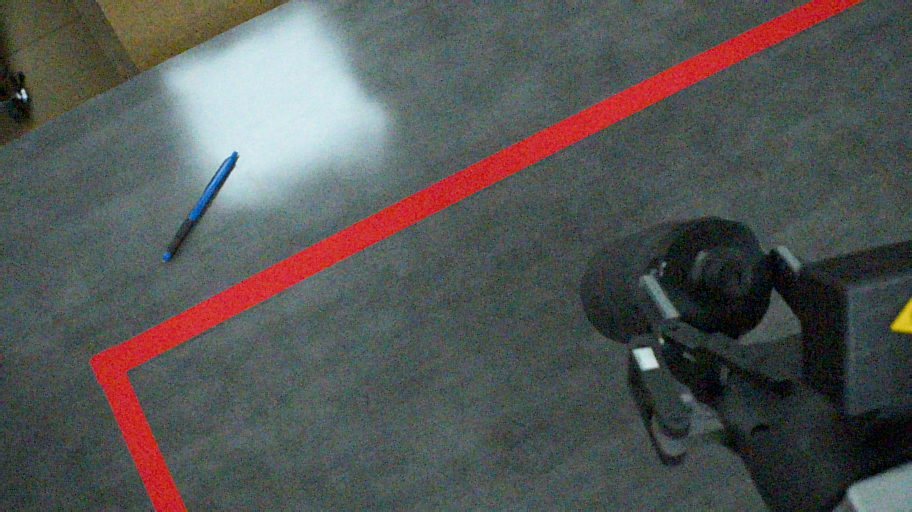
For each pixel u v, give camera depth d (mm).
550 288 902
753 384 371
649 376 380
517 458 848
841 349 273
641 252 487
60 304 888
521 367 876
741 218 929
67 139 948
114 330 881
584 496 837
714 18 1008
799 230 926
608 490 839
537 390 869
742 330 445
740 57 992
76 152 943
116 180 933
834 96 979
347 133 953
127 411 855
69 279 897
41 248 907
